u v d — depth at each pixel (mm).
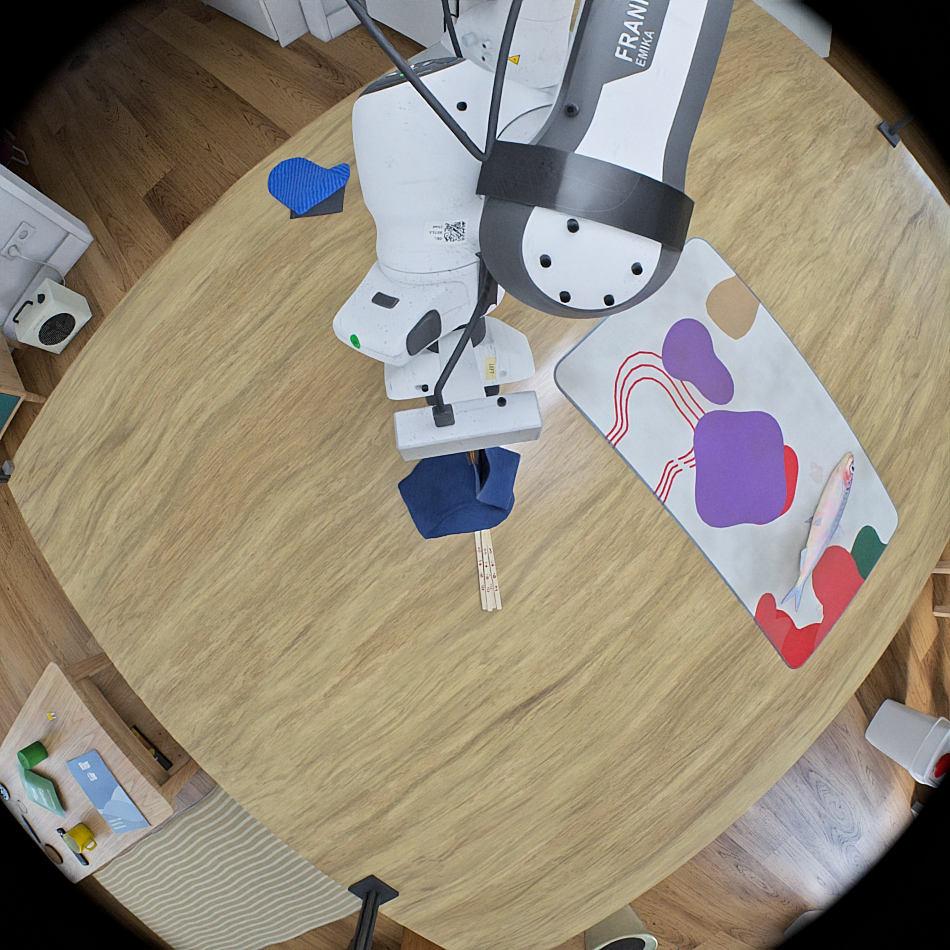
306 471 620
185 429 622
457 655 612
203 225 633
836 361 626
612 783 605
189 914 1378
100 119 1515
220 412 623
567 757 607
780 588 612
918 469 620
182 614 613
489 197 207
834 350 627
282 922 1382
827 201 637
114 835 986
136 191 1496
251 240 632
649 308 626
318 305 628
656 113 160
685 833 600
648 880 596
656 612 614
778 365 623
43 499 618
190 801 1413
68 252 1410
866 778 1408
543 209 194
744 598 612
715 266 628
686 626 613
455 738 608
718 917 1385
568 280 213
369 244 631
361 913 529
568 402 623
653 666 611
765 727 607
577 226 191
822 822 1402
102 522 617
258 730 607
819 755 1417
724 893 1392
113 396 624
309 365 625
